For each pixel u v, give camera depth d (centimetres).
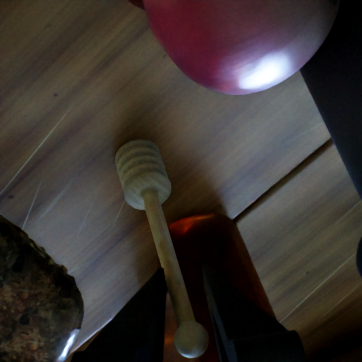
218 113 36.0
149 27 32.4
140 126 35.4
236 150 37.6
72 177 36.4
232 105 35.9
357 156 27.9
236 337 25.1
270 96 36.1
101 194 37.4
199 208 39.5
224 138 37.0
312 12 25.7
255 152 38.0
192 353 28.3
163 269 30.2
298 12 25.4
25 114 33.7
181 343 28.2
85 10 31.3
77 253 39.5
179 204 39.0
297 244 42.9
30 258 33.1
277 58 26.3
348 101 29.5
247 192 39.5
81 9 31.2
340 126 29.4
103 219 38.5
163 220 32.9
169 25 25.9
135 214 38.7
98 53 32.6
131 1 30.3
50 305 33.2
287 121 37.2
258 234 41.7
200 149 37.1
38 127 34.2
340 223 42.6
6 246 32.6
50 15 31.0
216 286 28.4
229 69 26.4
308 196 40.8
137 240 39.9
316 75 31.9
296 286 45.1
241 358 23.3
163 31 26.3
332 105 30.2
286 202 40.7
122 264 40.7
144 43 32.8
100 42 32.3
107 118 34.8
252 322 25.9
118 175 36.9
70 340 34.3
